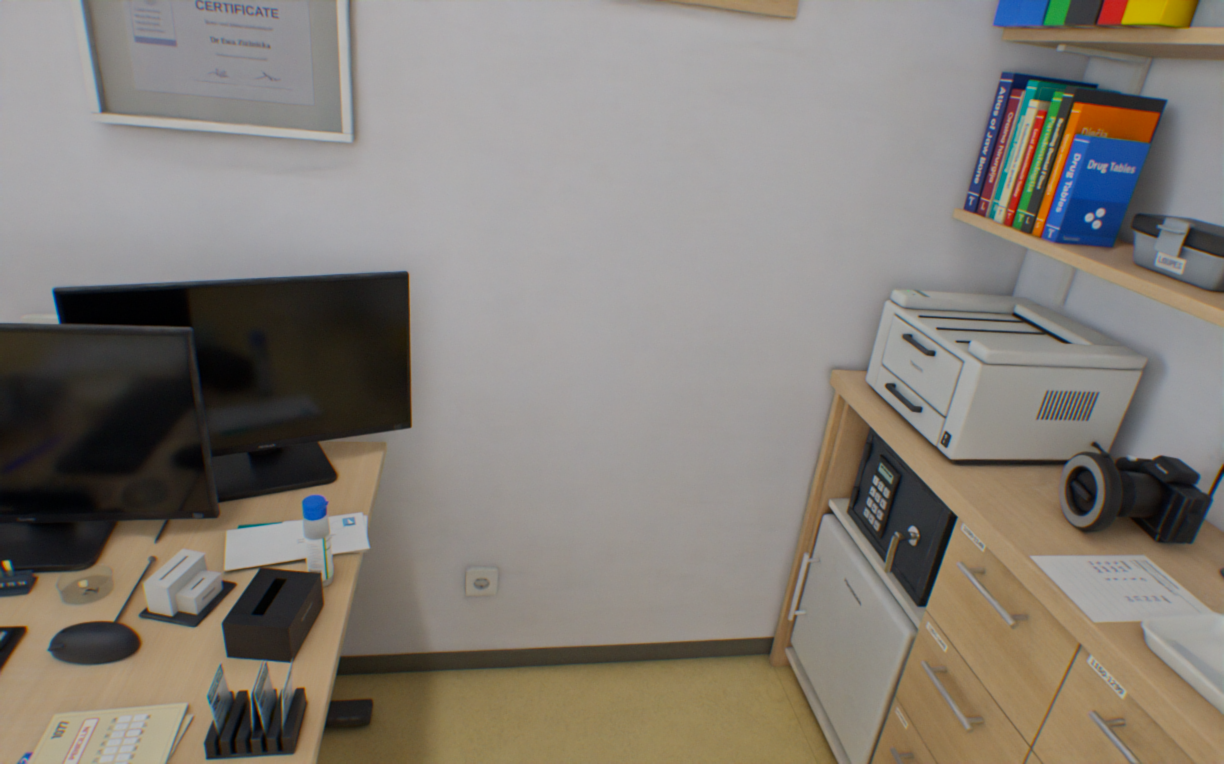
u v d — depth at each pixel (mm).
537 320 1635
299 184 1431
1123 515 1213
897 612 1569
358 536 1291
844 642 1763
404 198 1476
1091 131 1342
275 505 1359
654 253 1617
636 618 2058
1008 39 1486
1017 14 1406
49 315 1446
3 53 1257
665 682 2059
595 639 2065
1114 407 1409
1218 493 1301
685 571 2016
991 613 1244
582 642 2061
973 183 1605
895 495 1636
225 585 1149
